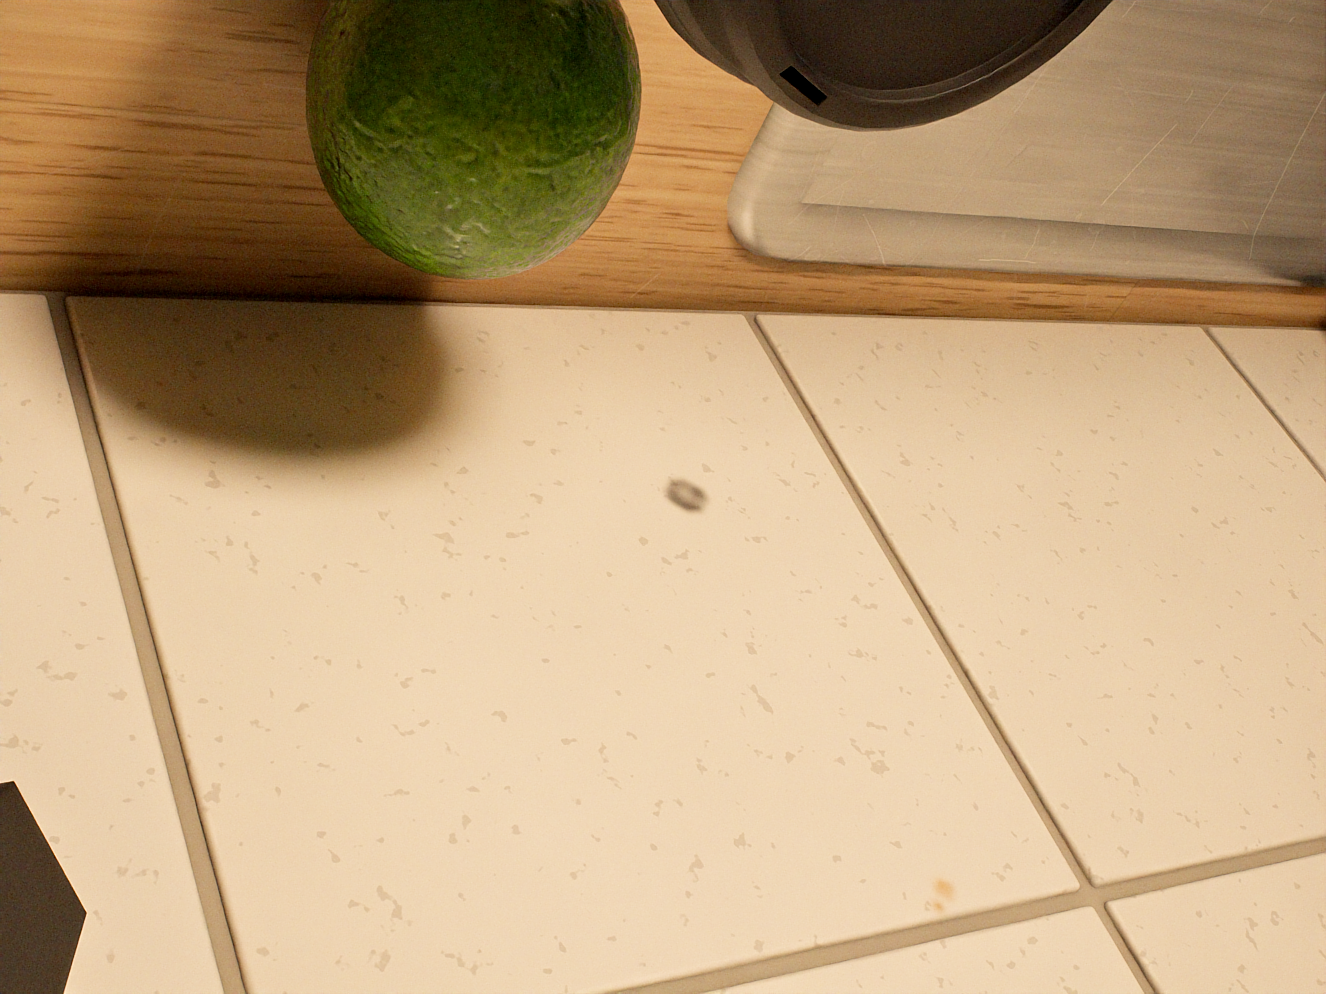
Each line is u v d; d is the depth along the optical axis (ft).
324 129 0.858
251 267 1.053
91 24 0.885
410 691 0.893
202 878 0.779
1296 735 1.158
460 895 0.819
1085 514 1.244
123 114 0.934
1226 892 1.024
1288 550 1.316
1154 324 1.498
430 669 0.908
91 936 0.734
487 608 0.954
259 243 1.041
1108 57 1.200
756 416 1.174
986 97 0.650
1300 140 1.367
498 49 0.809
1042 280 1.391
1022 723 1.059
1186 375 1.446
